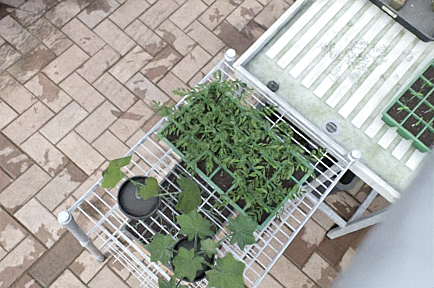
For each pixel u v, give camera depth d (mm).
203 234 964
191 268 907
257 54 1644
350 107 1608
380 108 1627
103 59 2351
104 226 2068
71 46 2357
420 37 1726
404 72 1684
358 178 1927
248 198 1084
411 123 1560
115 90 2301
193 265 909
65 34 2377
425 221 66
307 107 1594
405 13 1772
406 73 1689
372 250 69
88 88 2286
